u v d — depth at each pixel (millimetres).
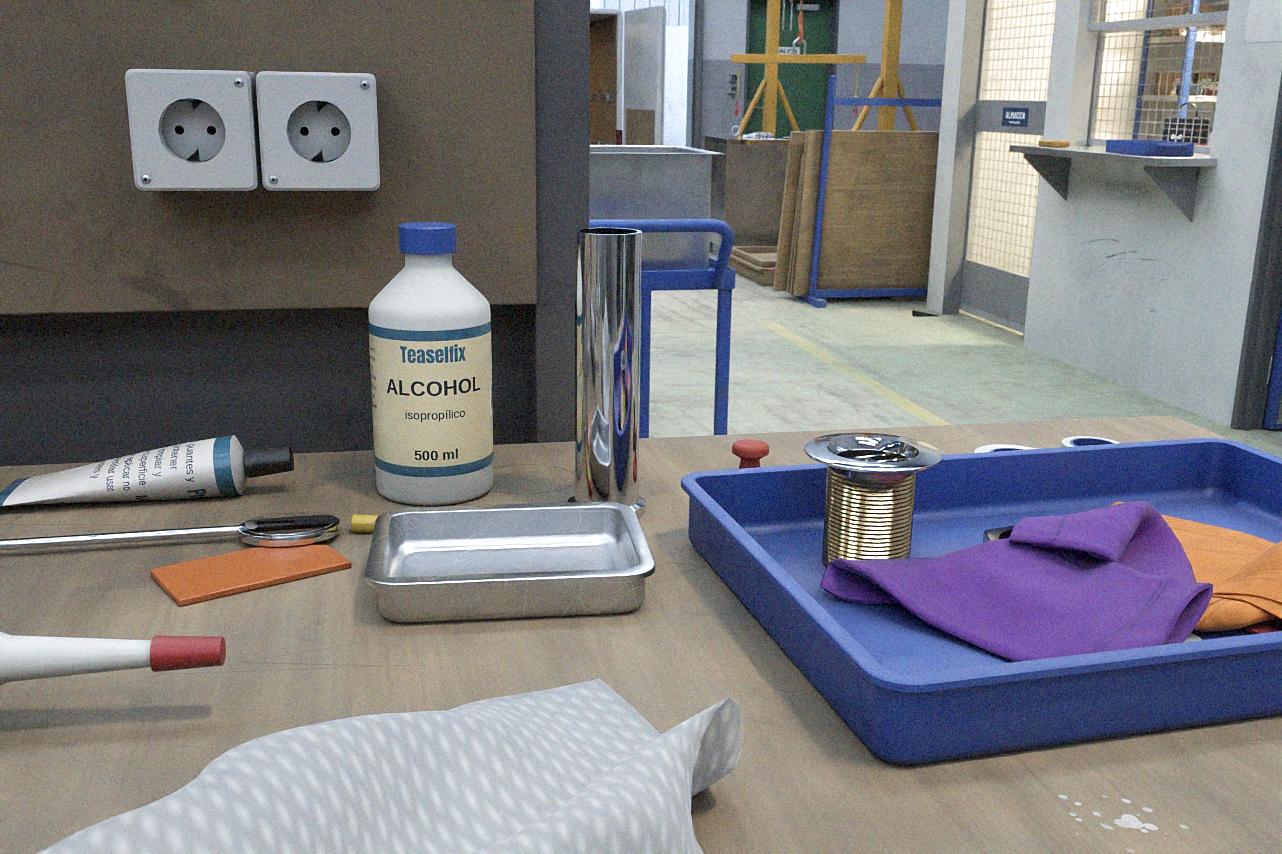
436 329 729
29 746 478
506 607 593
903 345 5929
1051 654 549
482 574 589
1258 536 720
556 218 884
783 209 7019
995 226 6856
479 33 826
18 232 797
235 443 765
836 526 649
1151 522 664
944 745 471
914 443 665
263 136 766
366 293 855
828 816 440
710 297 7231
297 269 841
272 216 828
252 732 491
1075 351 5521
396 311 729
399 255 853
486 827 423
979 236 6851
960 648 567
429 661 554
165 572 640
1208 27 6436
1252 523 742
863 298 7289
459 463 756
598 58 12620
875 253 7086
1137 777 469
